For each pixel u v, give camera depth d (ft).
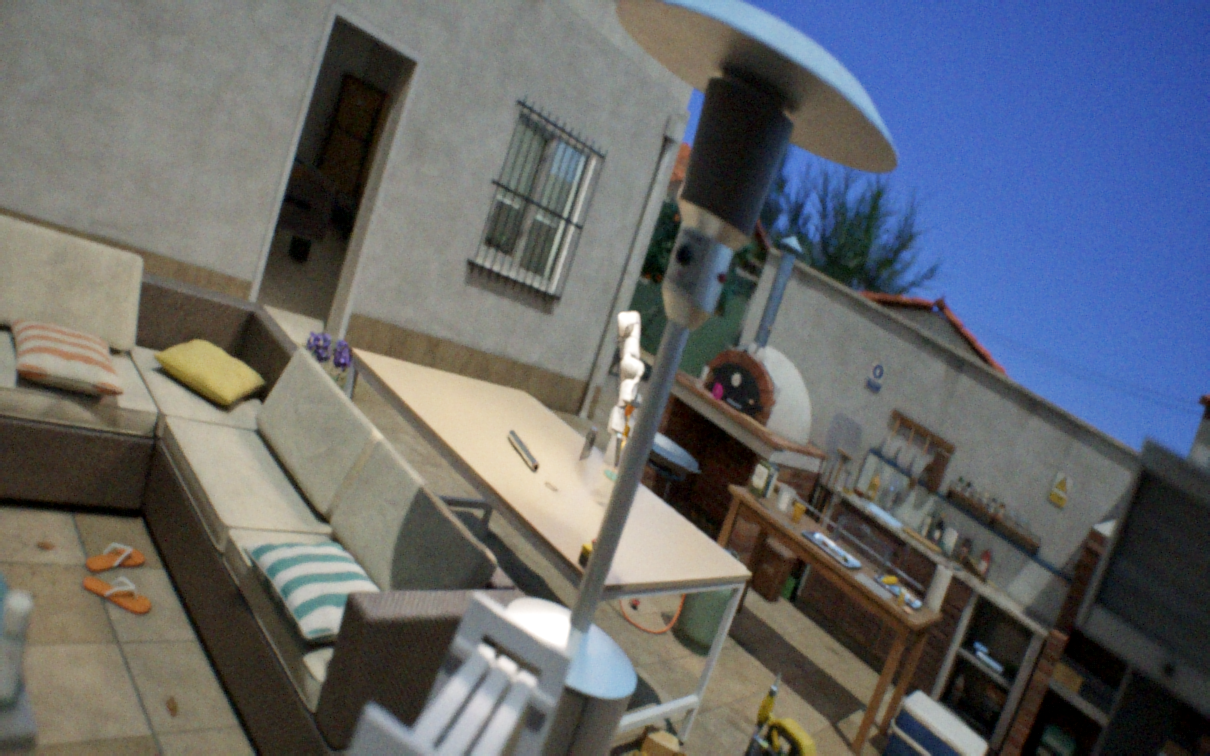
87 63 14.830
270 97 18.091
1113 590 4.476
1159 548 4.337
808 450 23.035
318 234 29.202
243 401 11.945
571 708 6.699
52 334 9.330
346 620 7.102
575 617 7.198
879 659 20.800
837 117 6.108
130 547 9.796
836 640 21.622
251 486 9.818
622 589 9.535
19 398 8.727
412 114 21.210
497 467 10.959
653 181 29.509
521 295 26.432
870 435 23.580
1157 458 4.175
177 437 9.892
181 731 7.688
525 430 13.322
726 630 12.511
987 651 20.239
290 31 17.928
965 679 20.823
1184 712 17.165
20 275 9.627
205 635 8.834
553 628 7.129
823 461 24.103
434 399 12.249
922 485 22.328
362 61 42.642
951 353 22.269
